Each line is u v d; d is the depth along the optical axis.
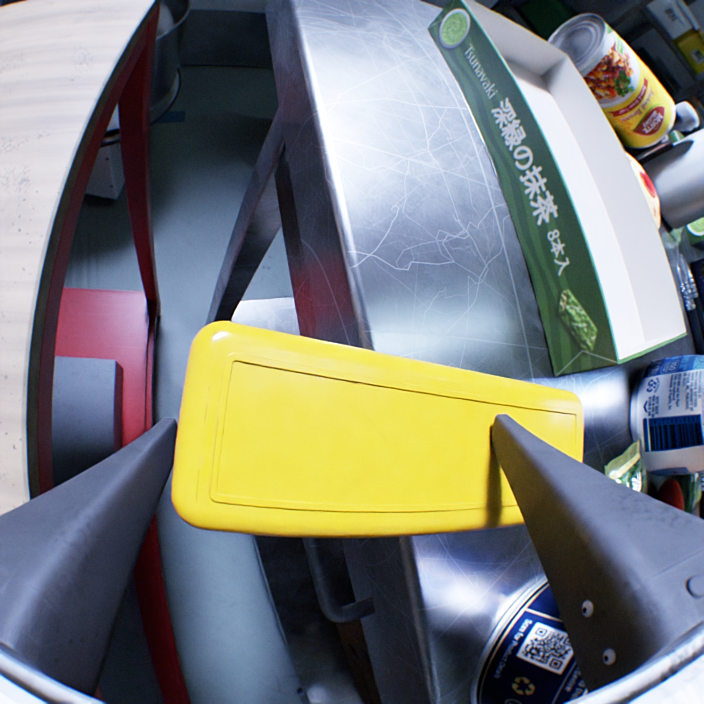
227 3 0.806
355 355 0.090
